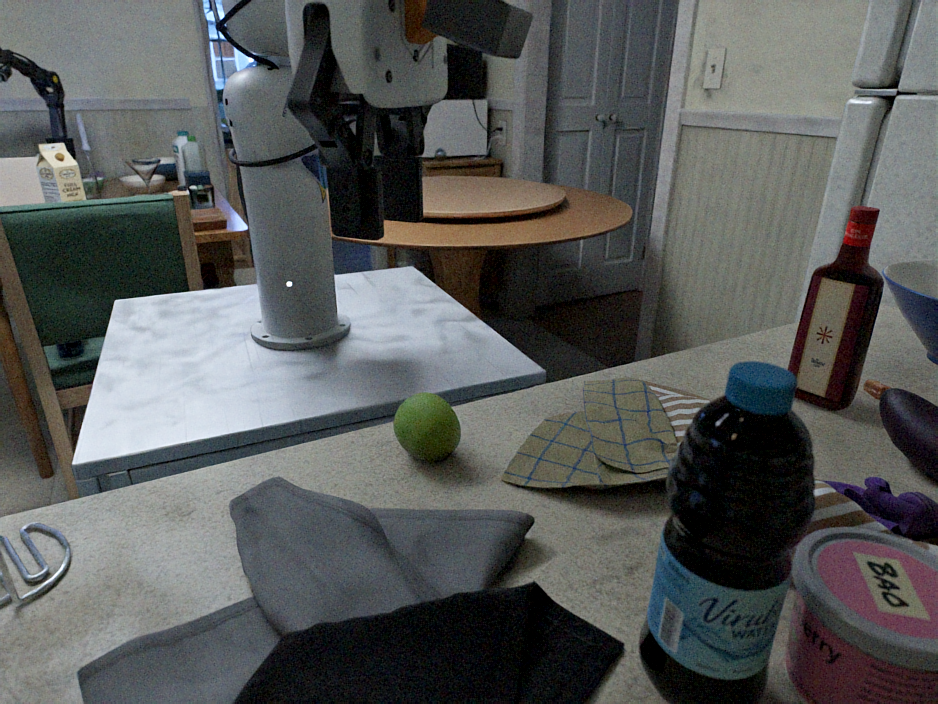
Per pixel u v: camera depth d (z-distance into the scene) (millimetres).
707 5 1888
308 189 693
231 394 633
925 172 762
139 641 306
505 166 3113
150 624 329
